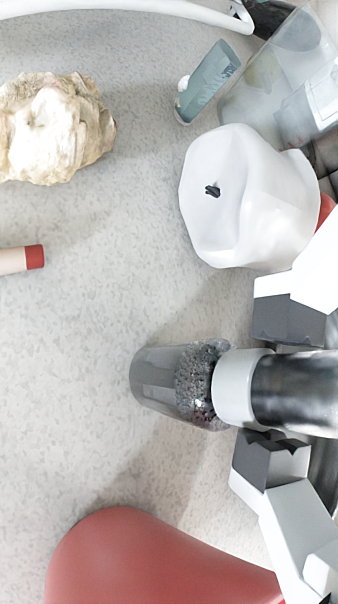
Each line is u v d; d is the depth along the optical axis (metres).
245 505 0.168
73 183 0.126
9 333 0.100
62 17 0.130
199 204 0.150
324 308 0.060
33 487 0.095
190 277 0.164
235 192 0.123
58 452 0.105
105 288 0.130
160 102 0.171
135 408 0.131
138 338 0.137
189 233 0.157
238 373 0.070
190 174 0.151
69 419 0.110
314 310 0.060
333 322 0.231
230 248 0.130
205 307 0.168
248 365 0.069
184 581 0.054
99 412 0.119
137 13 0.173
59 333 0.113
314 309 0.060
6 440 0.092
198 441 0.151
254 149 0.108
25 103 0.087
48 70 0.122
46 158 0.089
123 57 0.157
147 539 0.079
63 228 0.121
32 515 0.092
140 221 0.148
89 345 0.121
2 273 0.096
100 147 0.118
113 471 0.118
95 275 0.128
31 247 0.102
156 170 0.160
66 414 0.110
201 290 0.168
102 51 0.147
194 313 0.162
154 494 0.129
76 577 0.065
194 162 0.146
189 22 0.216
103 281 0.130
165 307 0.150
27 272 0.108
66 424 0.109
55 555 0.086
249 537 0.167
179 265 0.160
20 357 0.102
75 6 0.063
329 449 0.231
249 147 0.109
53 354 0.111
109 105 0.145
